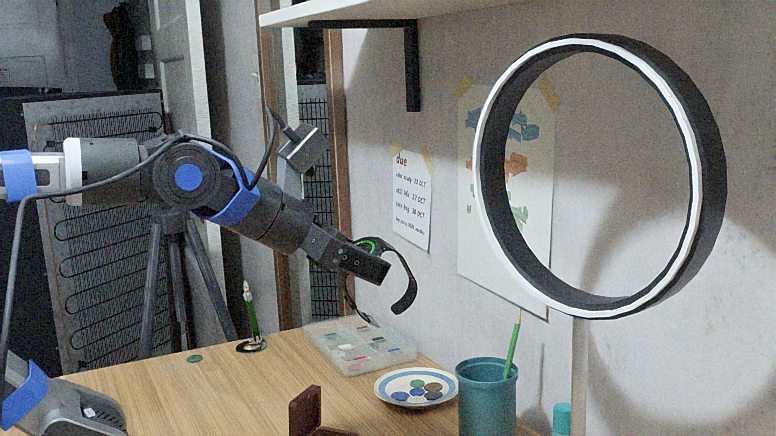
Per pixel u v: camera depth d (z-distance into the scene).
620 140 0.736
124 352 2.107
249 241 2.133
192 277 2.336
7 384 0.579
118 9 5.019
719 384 0.662
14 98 1.843
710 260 0.654
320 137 0.664
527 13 0.841
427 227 1.125
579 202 0.805
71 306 1.954
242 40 1.918
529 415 0.949
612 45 0.540
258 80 1.817
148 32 4.203
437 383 1.026
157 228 1.434
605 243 0.776
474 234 1.008
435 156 1.080
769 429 0.619
